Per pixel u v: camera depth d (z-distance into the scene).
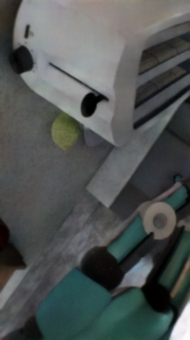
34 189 0.588
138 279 0.748
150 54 0.326
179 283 0.086
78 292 0.080
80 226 0.851
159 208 0.088
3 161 0.480
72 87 0.315
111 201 0.706
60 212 0.718
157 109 0.373
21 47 0.324
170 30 0.298
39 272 0.816
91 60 0.267
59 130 0.497
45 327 0.077
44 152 0.550
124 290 0.084
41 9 0.294
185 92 0.401
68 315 0.077
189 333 0.647
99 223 0.834
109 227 0.820
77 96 0.312
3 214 0.553
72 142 0.509
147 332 0.077
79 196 0.746
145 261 0.755
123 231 0.091
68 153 0.610
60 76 0.323
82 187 0.733
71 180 0.676
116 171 0.721
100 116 0.298
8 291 0.738
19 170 0.523
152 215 0.088
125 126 0.316
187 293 0.096
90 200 0.805
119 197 0.710
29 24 0.310
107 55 0.254
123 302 0.080
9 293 0.749
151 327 0.077
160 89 0.389
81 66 0.279
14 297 0.785
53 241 0.774
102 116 0.296
